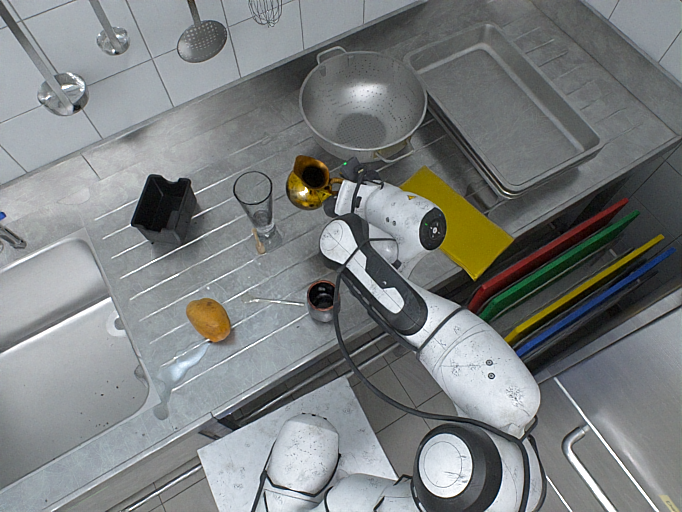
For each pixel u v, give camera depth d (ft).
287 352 3.892
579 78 5.053
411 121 4.550
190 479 6.213
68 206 4.451
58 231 4.346
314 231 4.334
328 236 2.692
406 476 2.280
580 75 5.070
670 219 5.378
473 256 4.161
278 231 4.335
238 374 3.822
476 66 4.959
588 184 4.522
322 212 4.412
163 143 4.618
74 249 4.456
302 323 3.989
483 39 5.028
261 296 4.086
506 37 4.836
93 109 4.008
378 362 6.818
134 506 5.503
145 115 4.335
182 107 4.413
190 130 4.669
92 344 5.093
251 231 4.337
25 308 4.754
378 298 2.432
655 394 2.517
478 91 4.824
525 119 4.679
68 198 4.486
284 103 4.930
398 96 4.670
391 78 4.631
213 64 4.289
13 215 4.342
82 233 4.337
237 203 4.455
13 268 4.237
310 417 2.721
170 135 4.585
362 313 4.022
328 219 4.370
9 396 4.872
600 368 2.842
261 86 4.705
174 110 4.400
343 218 2.702
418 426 6.466
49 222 4.384
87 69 3.707
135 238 4.314
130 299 4.078
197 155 4.675
